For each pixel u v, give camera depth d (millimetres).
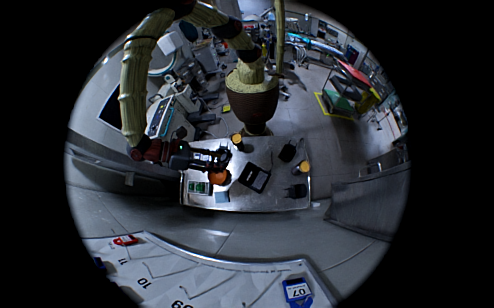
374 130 1134
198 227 443
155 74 802
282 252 229
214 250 256
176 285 79
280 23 170
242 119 767
